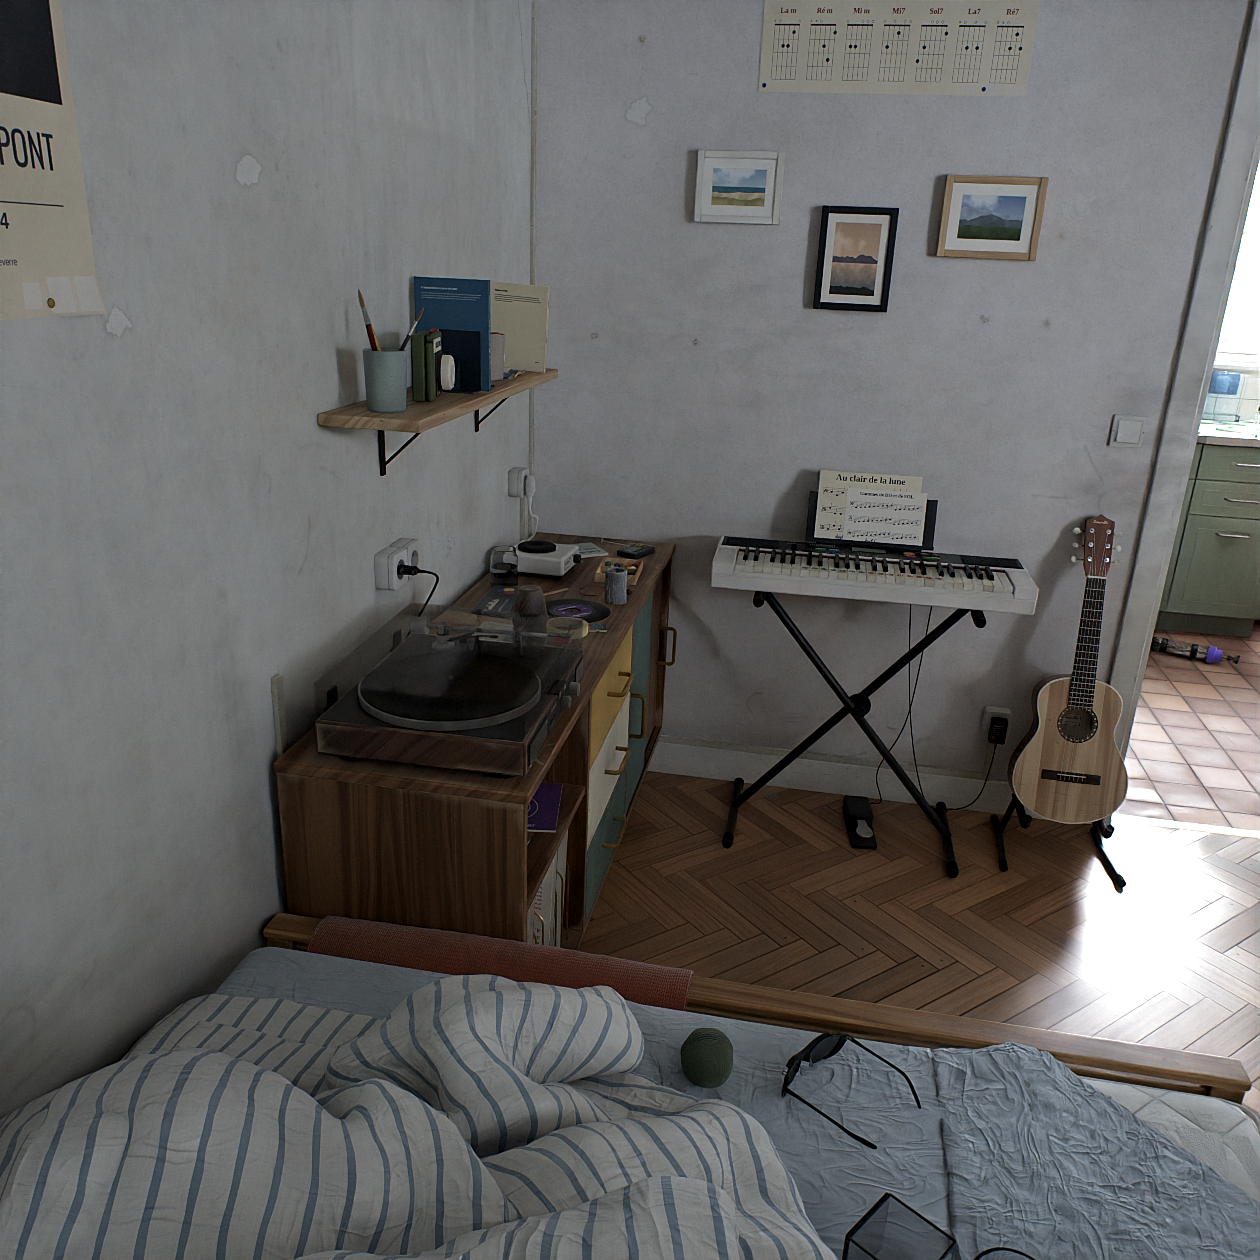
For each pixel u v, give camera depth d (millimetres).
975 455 2807
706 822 3002
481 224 2424
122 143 1205
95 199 1171
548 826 1938
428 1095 1119
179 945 1489
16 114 1044
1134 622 2861
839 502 2843
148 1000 1428
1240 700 4041
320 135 1651
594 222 2787
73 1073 1287
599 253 2811
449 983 1255
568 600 2482
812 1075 1336
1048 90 2500
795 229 2703
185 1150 885
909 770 3132
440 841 1662
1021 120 2531
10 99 1034
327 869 1722
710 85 2628
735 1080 1322
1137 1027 2259
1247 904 2722
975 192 2581
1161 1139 1258
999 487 2824
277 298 1573
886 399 2801
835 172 2642
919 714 3078
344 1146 907
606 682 2194
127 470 1272
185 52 1301
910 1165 1210
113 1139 893
